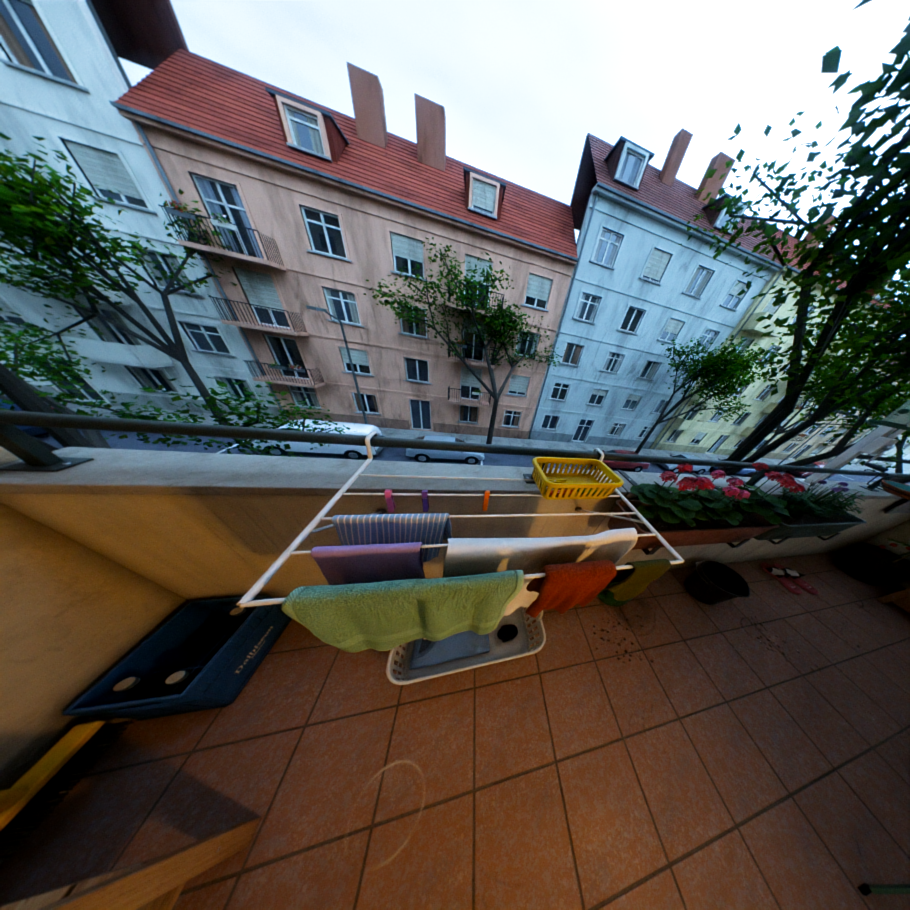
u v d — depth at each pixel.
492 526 0.830
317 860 0.547
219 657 0.674
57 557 0.529
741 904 0.590
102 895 0.312
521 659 0.971
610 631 1.138
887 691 1.115
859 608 1.561
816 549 1.934
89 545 0.566
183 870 0.409
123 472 0.490
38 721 0.521
